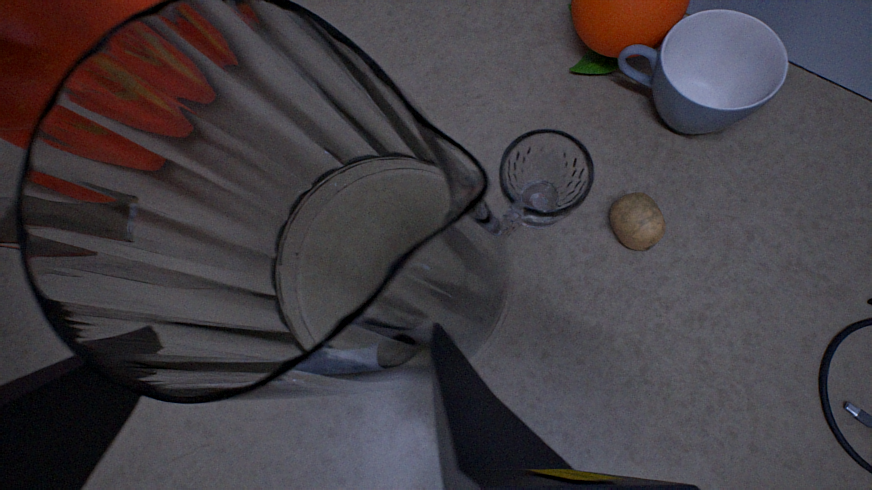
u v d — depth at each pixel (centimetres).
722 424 37.4
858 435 36.4
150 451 40.7
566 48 49.2
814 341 38.7
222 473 39.6
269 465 39.5
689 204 43.0
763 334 39.2
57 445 9.7
